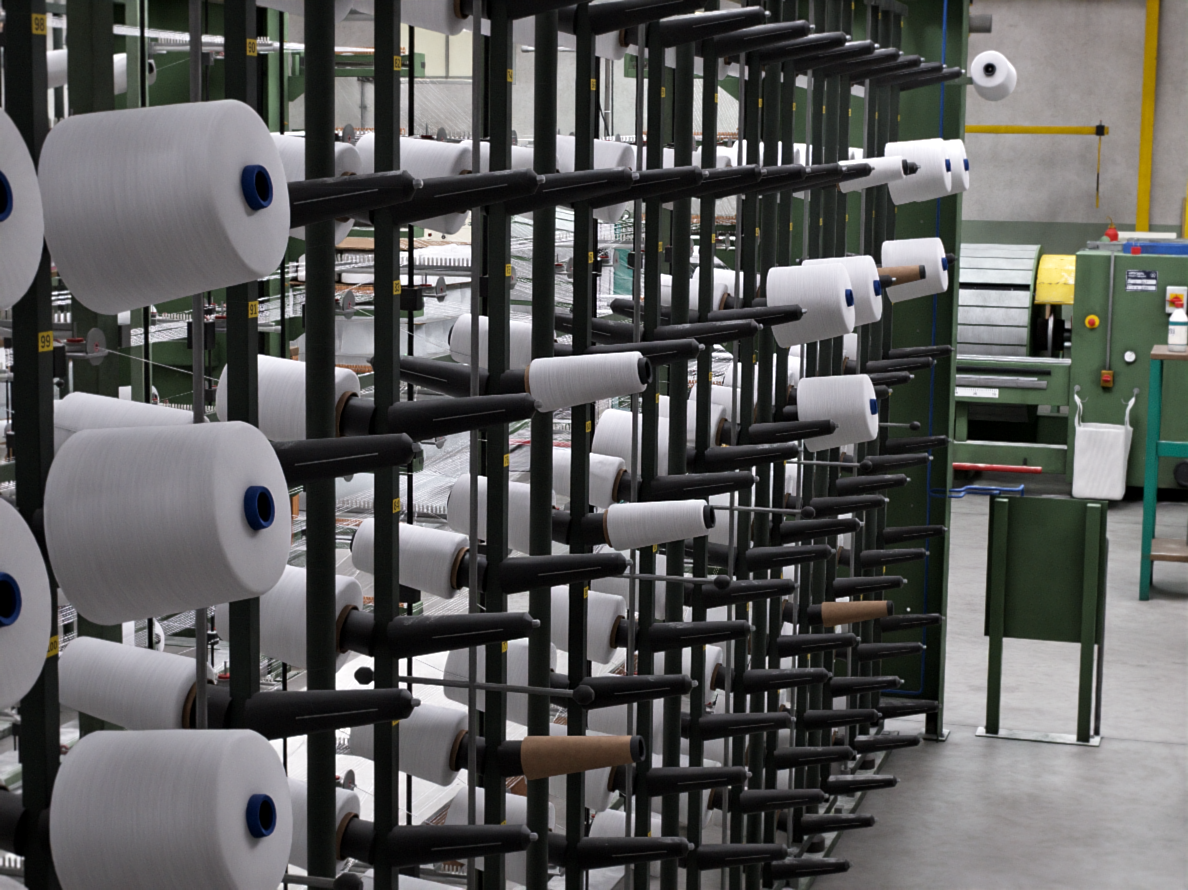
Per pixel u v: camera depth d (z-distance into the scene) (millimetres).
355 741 3139
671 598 4084
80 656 2332
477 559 3086
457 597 8853
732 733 4292
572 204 3402
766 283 4742
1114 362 11366
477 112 2908
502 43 2981
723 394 4970
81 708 2339
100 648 2340
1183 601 8980
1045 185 16548
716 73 4151
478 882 4453
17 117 1833
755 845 4320
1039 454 11614
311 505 2466
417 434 2632
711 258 4191
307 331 2444
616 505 3444
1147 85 16060
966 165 6275
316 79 2401
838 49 4810
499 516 3069
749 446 4220
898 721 7027
